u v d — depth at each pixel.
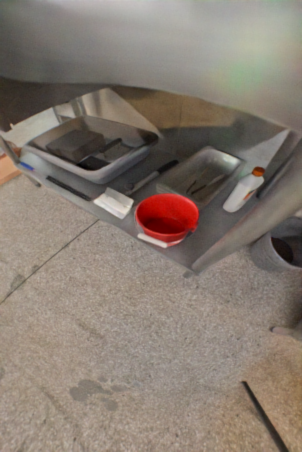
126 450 0.511
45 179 0.823
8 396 0.576
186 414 0.548
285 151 0.585
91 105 0.909
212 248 0.396
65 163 0.697
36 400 0.569
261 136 0.591
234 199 0.646
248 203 0.750
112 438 0.521
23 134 1.480
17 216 1.040
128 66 0.071
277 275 0.869
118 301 0.826
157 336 0.752
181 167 0.652
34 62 0.096
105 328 0.768
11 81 0.241
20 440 0.530
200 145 0.807
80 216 1.033
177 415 0.546
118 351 0.718
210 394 0.589
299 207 0.166
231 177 0.629
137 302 0.824
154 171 0.831
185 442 0.516
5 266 0.897
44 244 0.956
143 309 0.809
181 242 0.673
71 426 0.535
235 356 0.692
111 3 0.054
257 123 0.550
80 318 0.787
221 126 0.652
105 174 0.687
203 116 0.651
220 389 0.600
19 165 0.882
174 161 0.820
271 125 0.524
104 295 0.839
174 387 0.620
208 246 0.665
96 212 0.734
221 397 0.578
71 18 0.064
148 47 0.057
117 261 0.914
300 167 0.126
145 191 0.778
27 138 1.434
